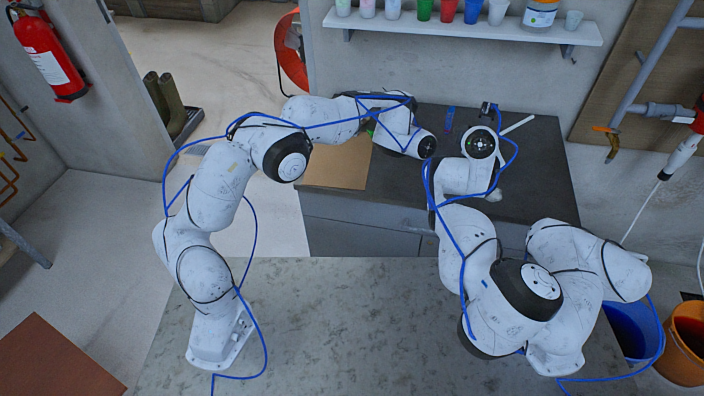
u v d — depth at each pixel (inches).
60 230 92.78
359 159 56.51
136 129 90.95
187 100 128.75
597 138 62.52
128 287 81.62
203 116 121.47
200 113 119.65
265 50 150.48
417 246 58.54
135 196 99.58
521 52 56.01
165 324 45.09
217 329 40.49
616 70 54.06
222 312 40.13
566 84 57.95
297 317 45.12
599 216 75.79
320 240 63.50
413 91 64.80
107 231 92.07
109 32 79.54
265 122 33.17
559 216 48.29
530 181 52.51
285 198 97.30
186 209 32.31
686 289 76.92
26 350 54.83
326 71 65.81
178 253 33.45
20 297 80.88
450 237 27.47
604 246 32.31
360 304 45.95
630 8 48.87
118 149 95.80
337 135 35.70
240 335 41.96
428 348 42.18
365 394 39.27
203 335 40.49
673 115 51.70
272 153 30.79
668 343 62.47
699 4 46.26
